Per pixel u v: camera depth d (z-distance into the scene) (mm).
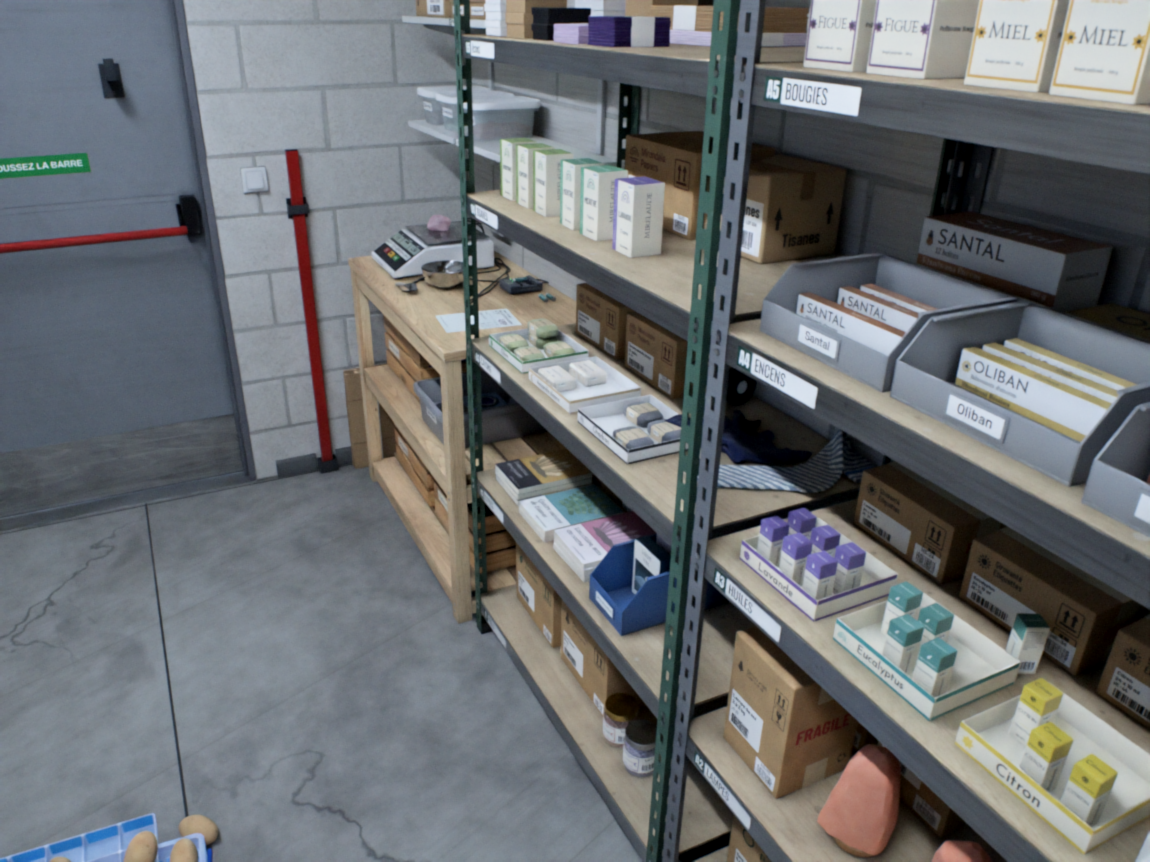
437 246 2832
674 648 1522
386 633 2592
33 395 2996
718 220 1198
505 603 2531
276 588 2783
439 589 2788
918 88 854
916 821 1380
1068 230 1212
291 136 2954
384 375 3127
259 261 3074
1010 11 800
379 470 3295
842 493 1549
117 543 3000
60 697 2335
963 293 1137
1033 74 793
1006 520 855
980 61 837
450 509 2474
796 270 1202
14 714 2276
